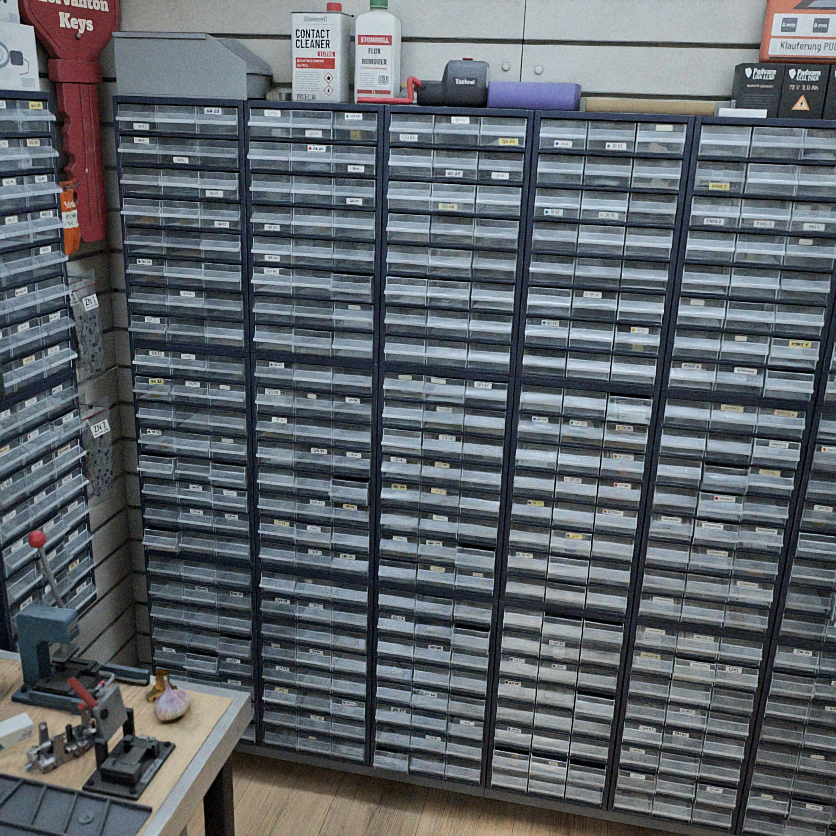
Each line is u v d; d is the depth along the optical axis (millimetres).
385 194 1887
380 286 1957
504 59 1895
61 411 1857
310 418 2087
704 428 1896
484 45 1895
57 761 1347
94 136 2009
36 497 1803
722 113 1702
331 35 1855
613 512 1998
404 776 2349
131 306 2100
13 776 1315
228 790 1551
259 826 2330
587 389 1922
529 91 1781
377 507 2119
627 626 2073
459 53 1911
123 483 2426
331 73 1878
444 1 1885
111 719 1348
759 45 1793
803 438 1854
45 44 1871
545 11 1849
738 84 1717
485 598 2132
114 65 2083
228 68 1881
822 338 1785
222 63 1880
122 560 2463
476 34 1892
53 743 1380
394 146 1896
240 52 2002
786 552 1937
